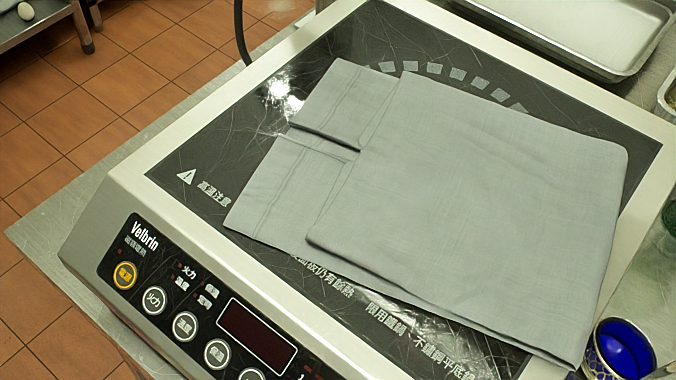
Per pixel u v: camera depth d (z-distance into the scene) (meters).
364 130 0.567
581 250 0.485
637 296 0.623
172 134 0.566
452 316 0.462
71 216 0.657
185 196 0.524
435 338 0.455
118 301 0.512
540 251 0.492
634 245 0.511
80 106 1.840
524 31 0.828
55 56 1.968
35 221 0.651
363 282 0.478
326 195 0.523
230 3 2.157
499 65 0.636
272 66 0.625
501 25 0.850
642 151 0.573
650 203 0.537
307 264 0.489
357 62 0.631
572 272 0.475
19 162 1.706
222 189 0.530
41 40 2.012
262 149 0.558
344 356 0.445
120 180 0.533
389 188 0.521
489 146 0.557
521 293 0.469
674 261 0.649
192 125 0.573
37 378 1.348
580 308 0.456
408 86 0.595
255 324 0.469
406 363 0.443
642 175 0.556
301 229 0.502
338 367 0.445
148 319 0.499
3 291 1.470
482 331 0.457
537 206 0.519
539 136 0.565
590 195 0.522
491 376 0.439
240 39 0.701
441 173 0.529
